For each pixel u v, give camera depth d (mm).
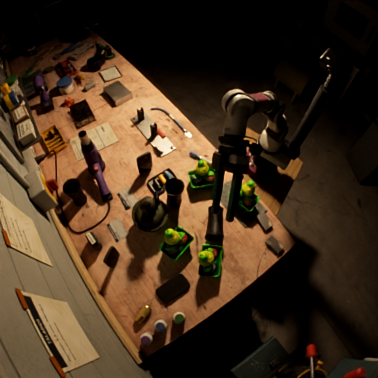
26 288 367
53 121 1212
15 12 4161
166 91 2582
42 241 623
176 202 986
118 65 1426
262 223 980
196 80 2683
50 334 336
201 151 1141
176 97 2542
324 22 1979
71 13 2949
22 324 279
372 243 1881
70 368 312
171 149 1134
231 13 3214
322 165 2234
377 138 1776
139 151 1132
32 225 603
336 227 1950
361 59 1882
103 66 1424
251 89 2658
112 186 1050
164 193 1043
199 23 3377
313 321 1601
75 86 1338
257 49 3089
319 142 2363
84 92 1311
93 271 890
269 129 1007
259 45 3149
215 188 598
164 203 946
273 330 1584
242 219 1001
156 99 1285
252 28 2999
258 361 730
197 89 2611
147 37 3124
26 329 280
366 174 2016
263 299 1691
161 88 2603
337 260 1818
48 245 657
